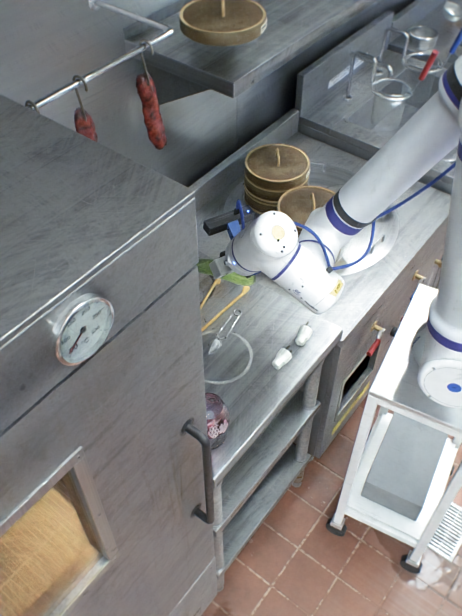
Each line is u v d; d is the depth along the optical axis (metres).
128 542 1.160
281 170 1.998
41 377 0.723
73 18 1.467
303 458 2.147
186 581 1.585
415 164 1.214
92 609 1.169
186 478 1.250
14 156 0.852
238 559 2.141
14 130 0.893
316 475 2.346
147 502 1.146
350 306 1.823
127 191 0.802
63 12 1.438
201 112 2.033
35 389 0.724
